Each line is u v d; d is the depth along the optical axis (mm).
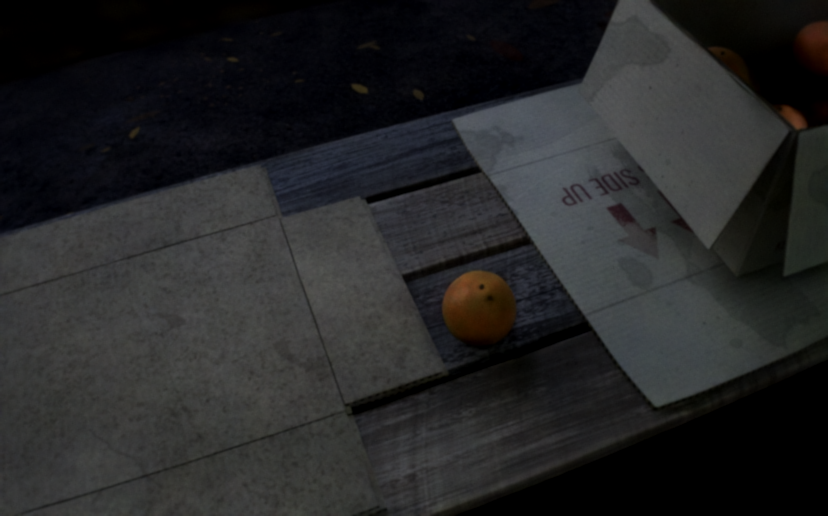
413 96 1322
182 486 531
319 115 1295
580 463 551
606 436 555
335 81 1366
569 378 592
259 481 533
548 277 667
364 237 700
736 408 860
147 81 1400
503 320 581
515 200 728
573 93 849
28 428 568
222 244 702
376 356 606
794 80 774
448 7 1542
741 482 794
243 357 610
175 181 1190
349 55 1426
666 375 582
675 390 572
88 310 652
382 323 629
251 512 516
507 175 754
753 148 559
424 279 672
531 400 580
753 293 635
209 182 765
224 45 1476
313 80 1372
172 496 526
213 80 1389
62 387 595
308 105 1317
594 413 569
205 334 628
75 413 577
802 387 874
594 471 816
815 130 524
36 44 143
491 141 794
